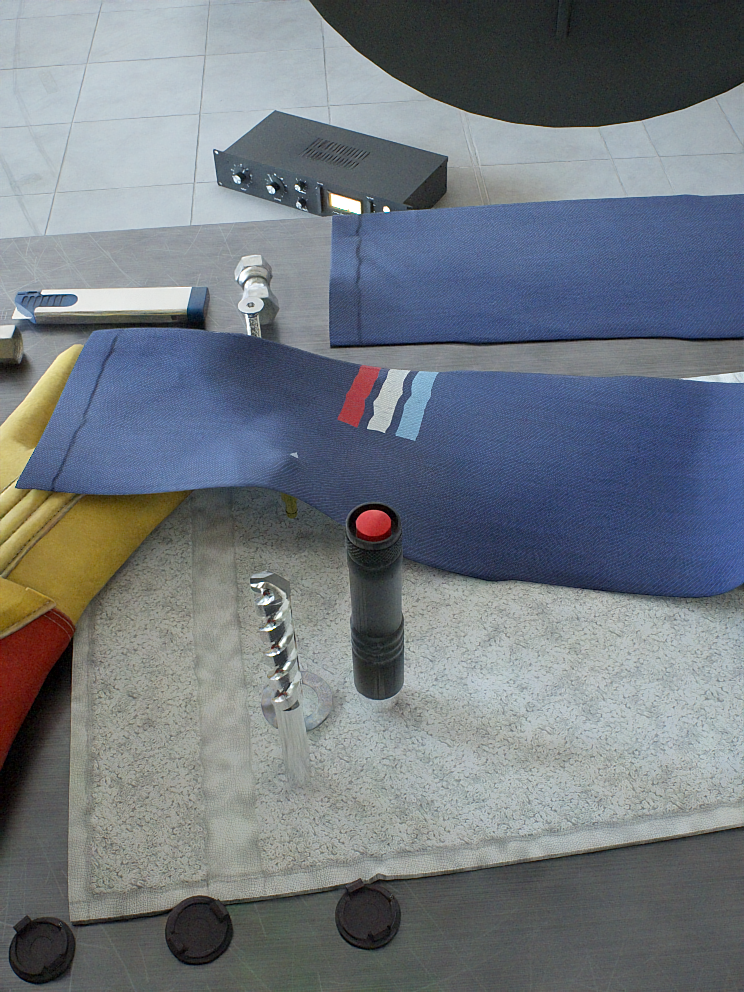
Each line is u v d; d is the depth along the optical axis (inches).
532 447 25.41
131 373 26.09
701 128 98.97
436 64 16.26
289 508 23.94
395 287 29.88
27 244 32.01
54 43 114.62
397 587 18.25
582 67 16.09
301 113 102.67
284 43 112.62
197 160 97.70
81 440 24.55
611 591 22.61
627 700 20.95
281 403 25.62
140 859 19.08
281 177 90.33
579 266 30.29
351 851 19.08
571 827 19.25
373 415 26.12
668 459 25.02
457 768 20.10
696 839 19.18
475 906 18.52
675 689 21.07
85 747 20.61
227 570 23.38
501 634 22.07
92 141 100.51
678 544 23.28
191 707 21.14
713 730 20.43
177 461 23.49
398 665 19.83
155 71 109.43
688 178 93.43
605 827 19.23
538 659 21.64
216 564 23.50
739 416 25.63
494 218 31.96
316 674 21.54
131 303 29.22
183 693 21.36
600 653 21.68
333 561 23.46
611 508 24.09
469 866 18.83
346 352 28.28
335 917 18.39
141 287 30.41
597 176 93.96
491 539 23.58
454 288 29.78
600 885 18.69
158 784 20.05
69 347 28.77
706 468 24.69
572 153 96.56
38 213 92.77
